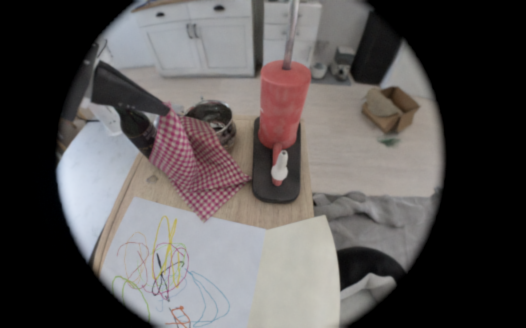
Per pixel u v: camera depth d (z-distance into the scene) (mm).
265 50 1711
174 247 289
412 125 1562
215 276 263
